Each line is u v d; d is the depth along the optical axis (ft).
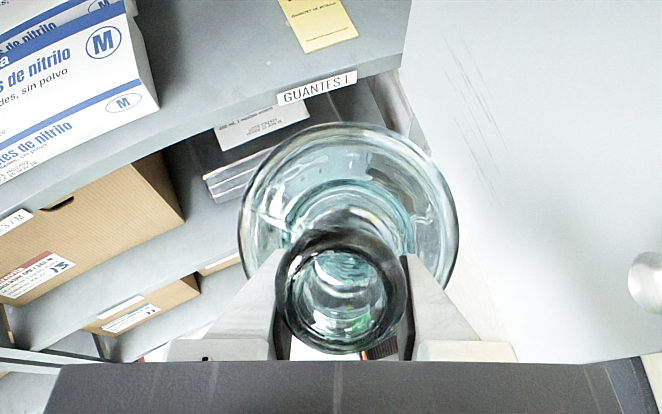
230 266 3.951
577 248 1.075
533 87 0.923
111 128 1.336
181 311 3.861
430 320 0.343
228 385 0.209
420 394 0.229
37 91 1.091
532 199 1.162
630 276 0.779
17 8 1.032
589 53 0.723
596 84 0.751
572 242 1.083
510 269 1.487
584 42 0.719
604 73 0.719
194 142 2.257
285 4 1.460
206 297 3.911
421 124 1.627
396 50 1.581
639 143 0.733
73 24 1.100
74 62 1.116
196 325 3.900
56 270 2.272
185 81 1.401
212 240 2.682
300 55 1.497
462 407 0.230
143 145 1.409
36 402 3.539
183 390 0.202
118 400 0.191
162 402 0.196
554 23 0.757
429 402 0.228
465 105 1.247
